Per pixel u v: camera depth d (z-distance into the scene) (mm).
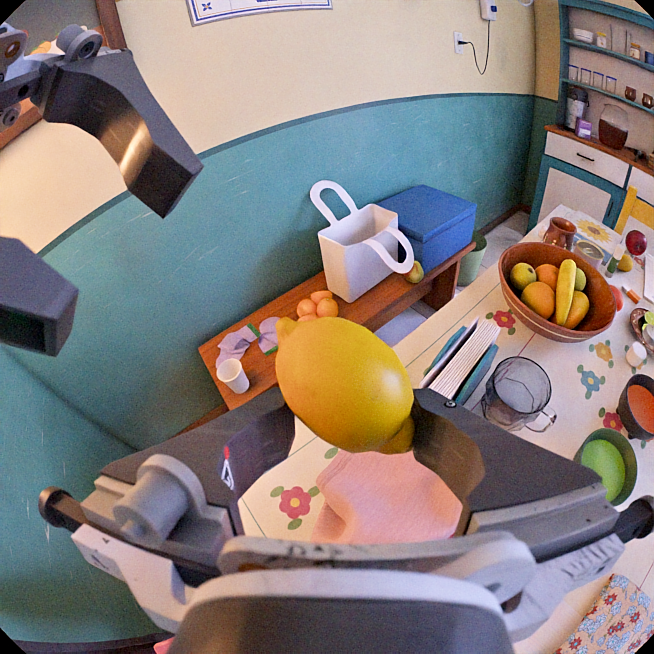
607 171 1064
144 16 338
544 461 64
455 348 395
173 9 365
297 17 543
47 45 226
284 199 925
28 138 347
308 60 660
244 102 653
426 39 785
